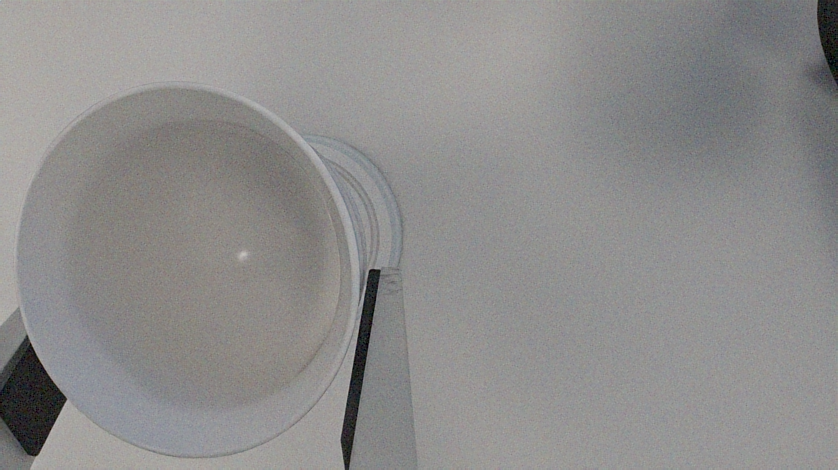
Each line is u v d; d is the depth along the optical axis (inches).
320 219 4.54
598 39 5.28
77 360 3.45
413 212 5.58
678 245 5.35
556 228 5.46
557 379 5.57
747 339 5.35
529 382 5.60
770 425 5.39
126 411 3.41
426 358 5.68
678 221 5.33
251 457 5.97
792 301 5.27
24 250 3.30
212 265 4.70
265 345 4.42
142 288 4.22
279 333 4.49
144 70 5.75
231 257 4.78
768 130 5.17
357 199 5.28
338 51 5.53
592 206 5.41
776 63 5.11
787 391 5.34
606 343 5.49
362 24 5.49
